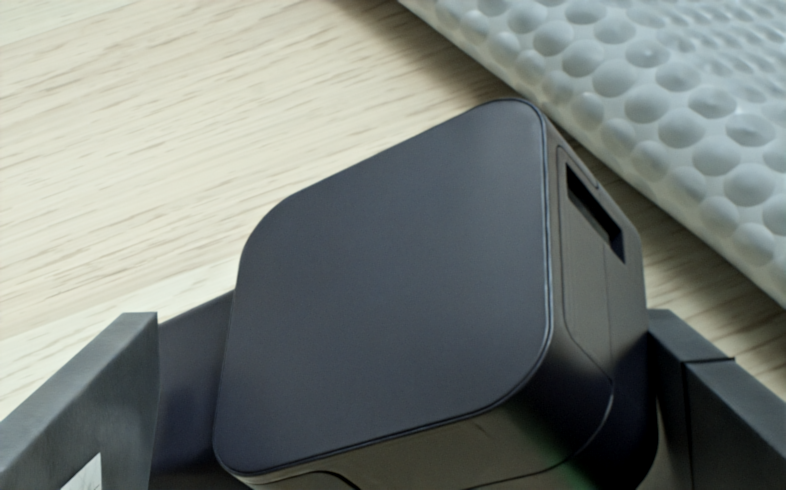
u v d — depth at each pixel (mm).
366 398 109
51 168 297
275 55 315
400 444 105
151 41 326
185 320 146
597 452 104
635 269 118
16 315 267
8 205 290
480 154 115
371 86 302
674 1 273
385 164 126
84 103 312
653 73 250
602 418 103
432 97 297
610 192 269
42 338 261
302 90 305
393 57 309
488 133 116
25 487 88
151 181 290
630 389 107
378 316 114
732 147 236
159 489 136
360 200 126
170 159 294
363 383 111
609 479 106
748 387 93
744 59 257
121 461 121
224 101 306
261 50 317
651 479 113
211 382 135
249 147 293
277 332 124
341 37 317
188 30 327
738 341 238
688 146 241
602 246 113
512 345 100
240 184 285
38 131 307
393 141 288
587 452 104
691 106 243
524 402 98
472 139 117
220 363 136
